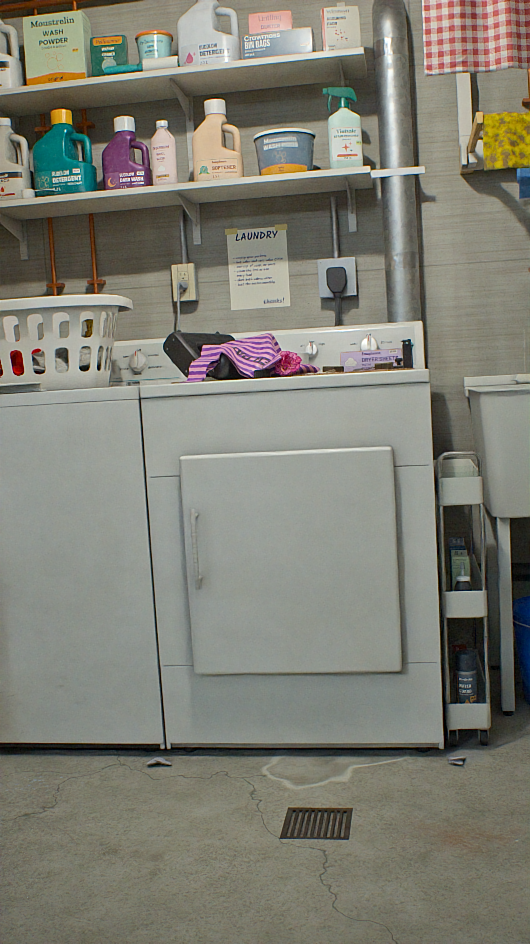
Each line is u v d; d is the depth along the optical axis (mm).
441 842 1797
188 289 2935
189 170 2931
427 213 2851
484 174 2813
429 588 2159
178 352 2334
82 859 1810
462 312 2868
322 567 2160
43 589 2295
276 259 2932
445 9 1853
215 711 2269
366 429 2141
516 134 2374
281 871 1726
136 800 2064
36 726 2339
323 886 1664
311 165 2707
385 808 1956
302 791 2063
